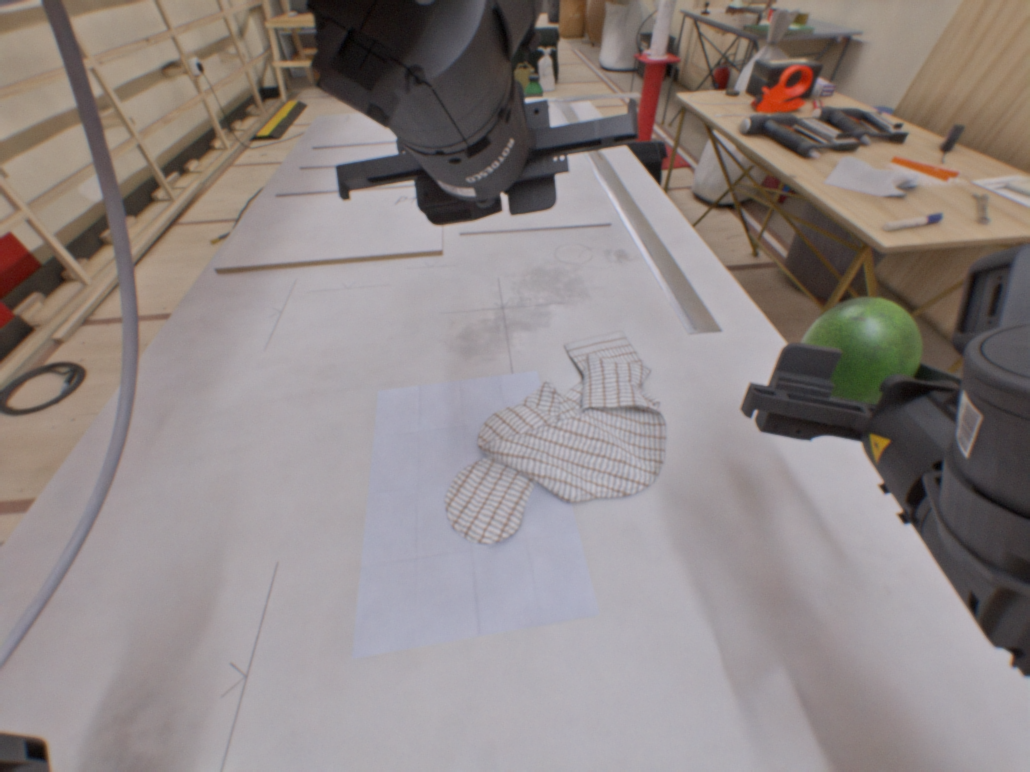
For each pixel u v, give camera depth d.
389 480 0.465
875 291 1.149
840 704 0.324
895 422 0.214
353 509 0.444
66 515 0.446
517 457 0.448
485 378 0.568
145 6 2.860
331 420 0.526
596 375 0.523
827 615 0.366
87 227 2.293
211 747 0.316
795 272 1.910
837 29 2.405
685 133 3.437
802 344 0.249
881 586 0.381
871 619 0.363
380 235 0.821
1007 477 0.130
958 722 0.315
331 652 0.356
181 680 0.345
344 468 0.478
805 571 0.391
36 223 1.832
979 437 0.136
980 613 0.148
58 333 1.807
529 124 0.236
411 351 0.609
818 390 0.247
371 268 0.762
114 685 0.343
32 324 1.885
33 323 1.889
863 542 0.408
